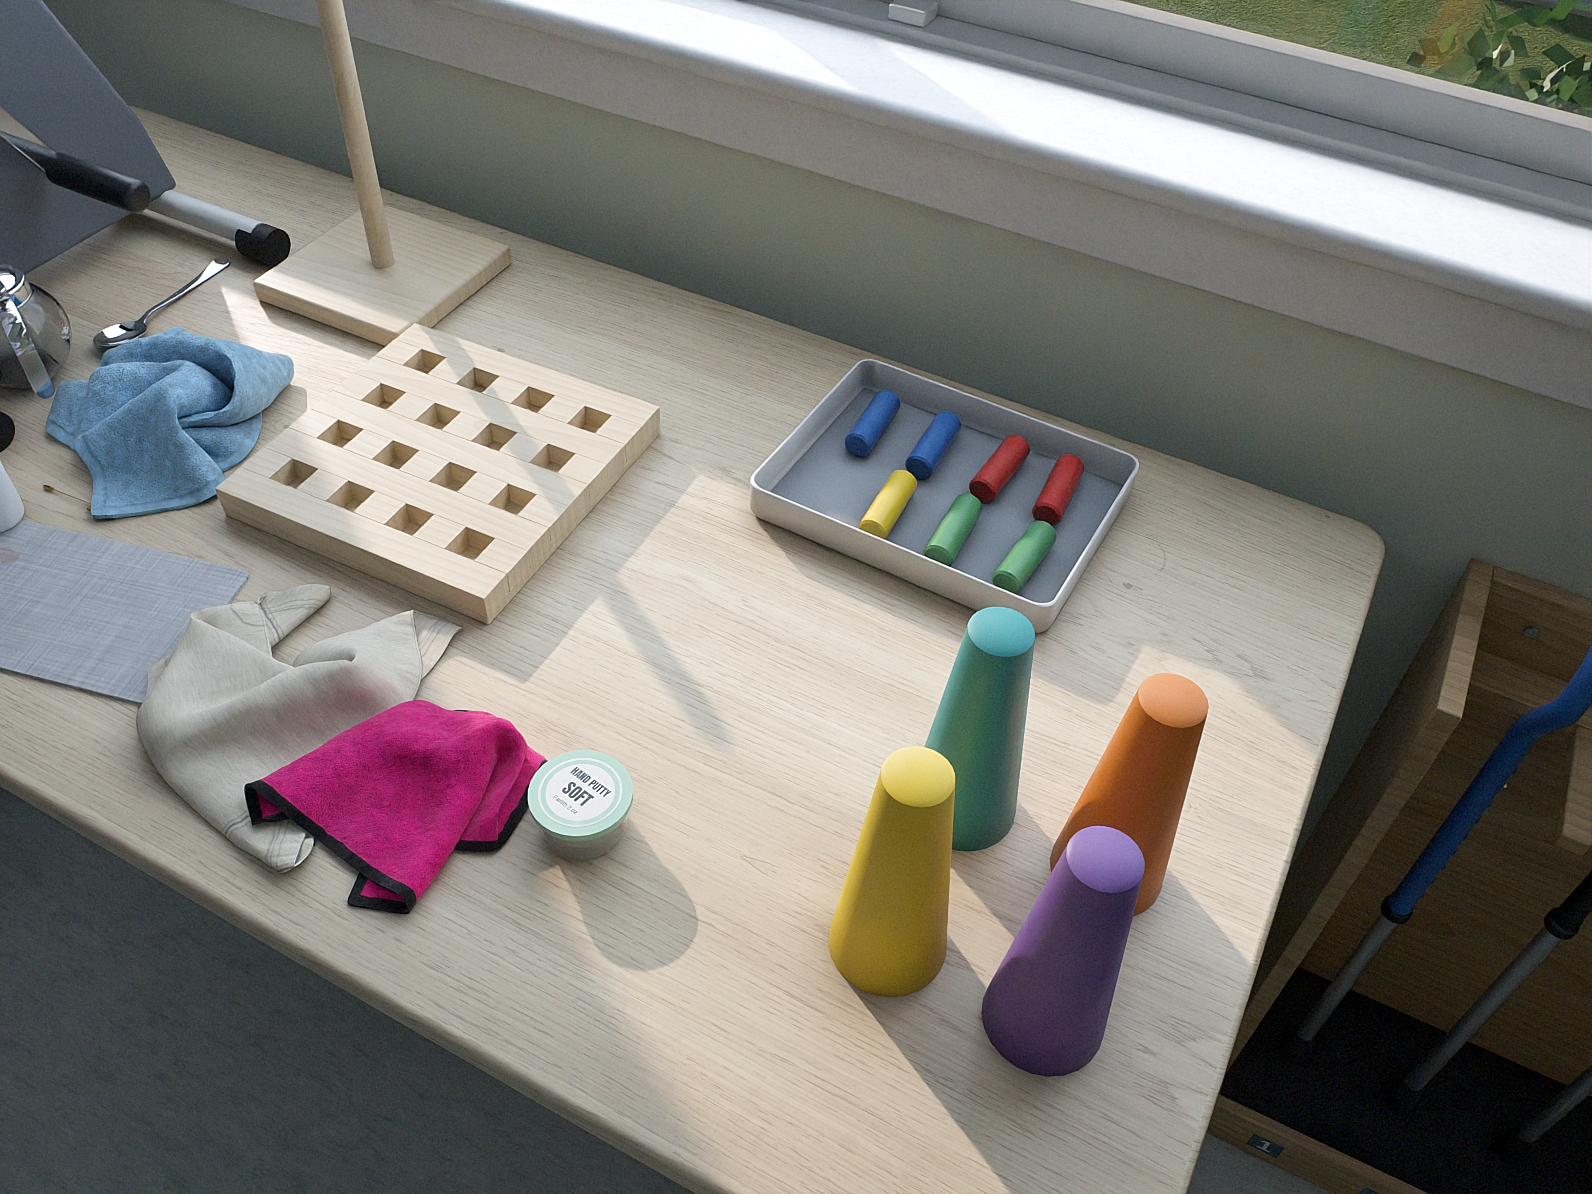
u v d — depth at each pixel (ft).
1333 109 3.598
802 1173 2.377
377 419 3.648
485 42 4.229
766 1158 2.393
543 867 2.798
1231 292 3.561
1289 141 3.572
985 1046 2.559
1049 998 2.361
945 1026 2.584
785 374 4.023
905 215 3.961
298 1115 4.812
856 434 3.684
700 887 2.779
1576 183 3.416
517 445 3.594
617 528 3.525
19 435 3.696
